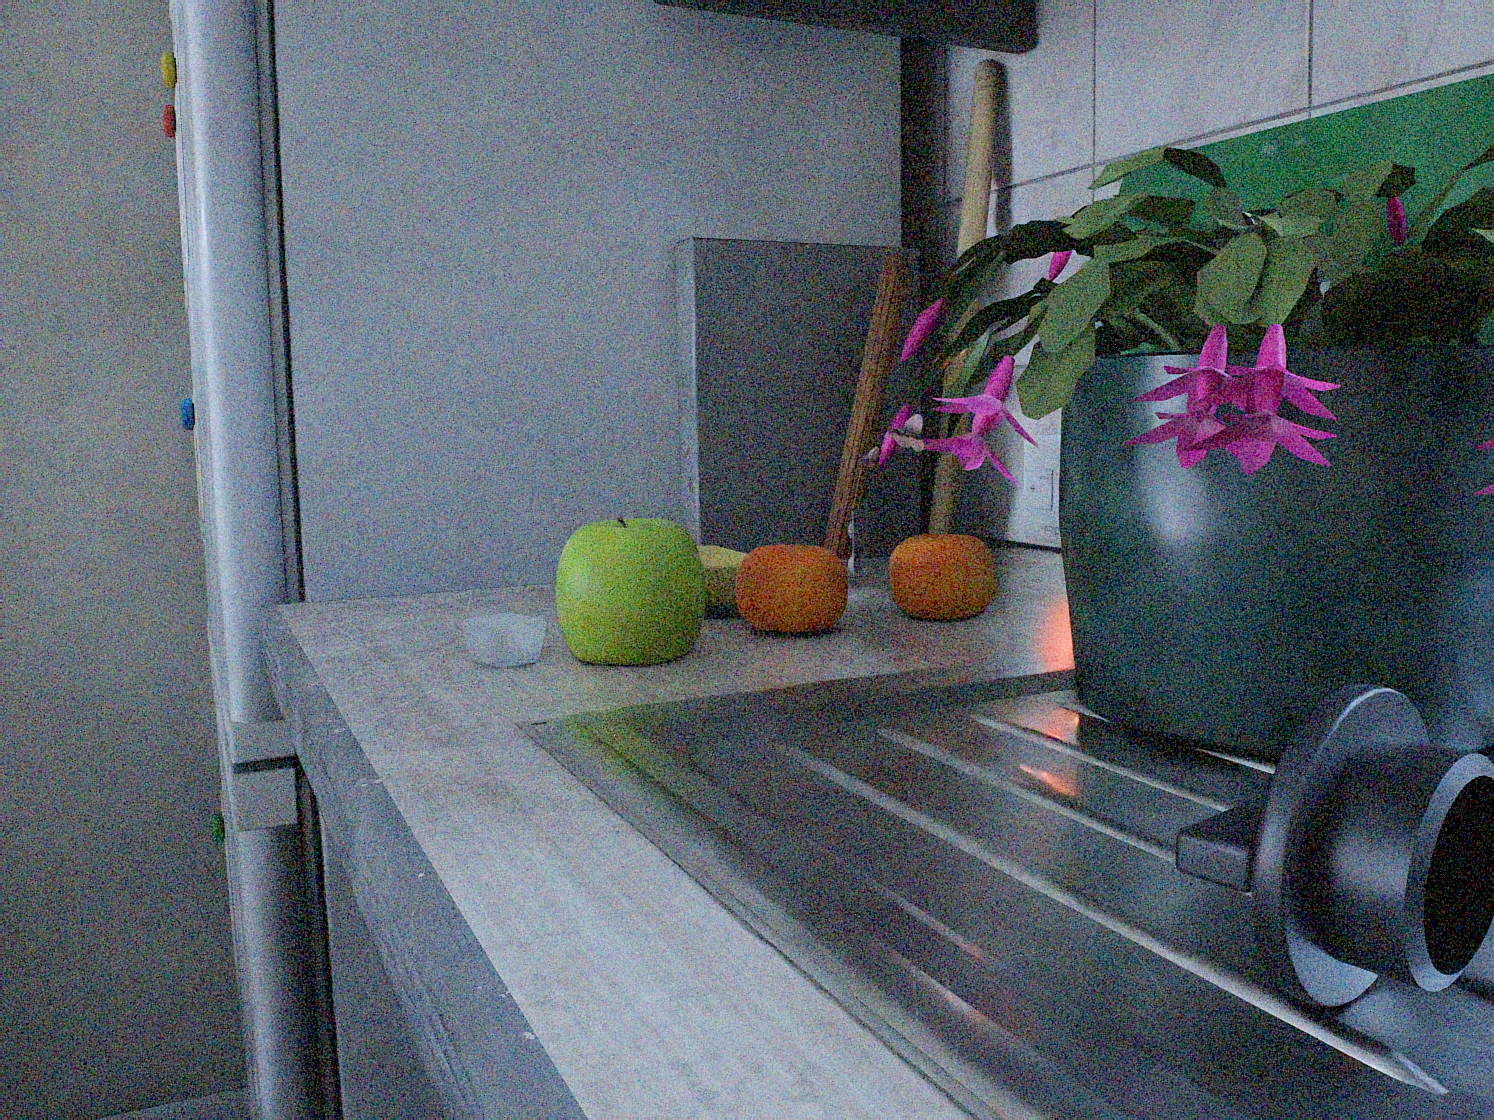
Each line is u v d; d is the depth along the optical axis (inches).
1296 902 9.20
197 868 64.46
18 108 57.23
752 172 40.25
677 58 38.71
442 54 35.57
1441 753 9.29
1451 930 9.96
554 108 37.18
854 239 42.16
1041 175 39.38
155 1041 64.37
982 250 19.51
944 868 13.25
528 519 38.19
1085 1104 8.15
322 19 34.03
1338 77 29.16
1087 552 18.29
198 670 63.49
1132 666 17.75
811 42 40.68
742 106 39.85
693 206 39.48
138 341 60.64
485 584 37.81
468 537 37.43
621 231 38.52
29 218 57.95
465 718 19.49
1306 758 9.25
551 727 18.27
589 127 37.71
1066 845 13.86
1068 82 37.87
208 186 33.29
